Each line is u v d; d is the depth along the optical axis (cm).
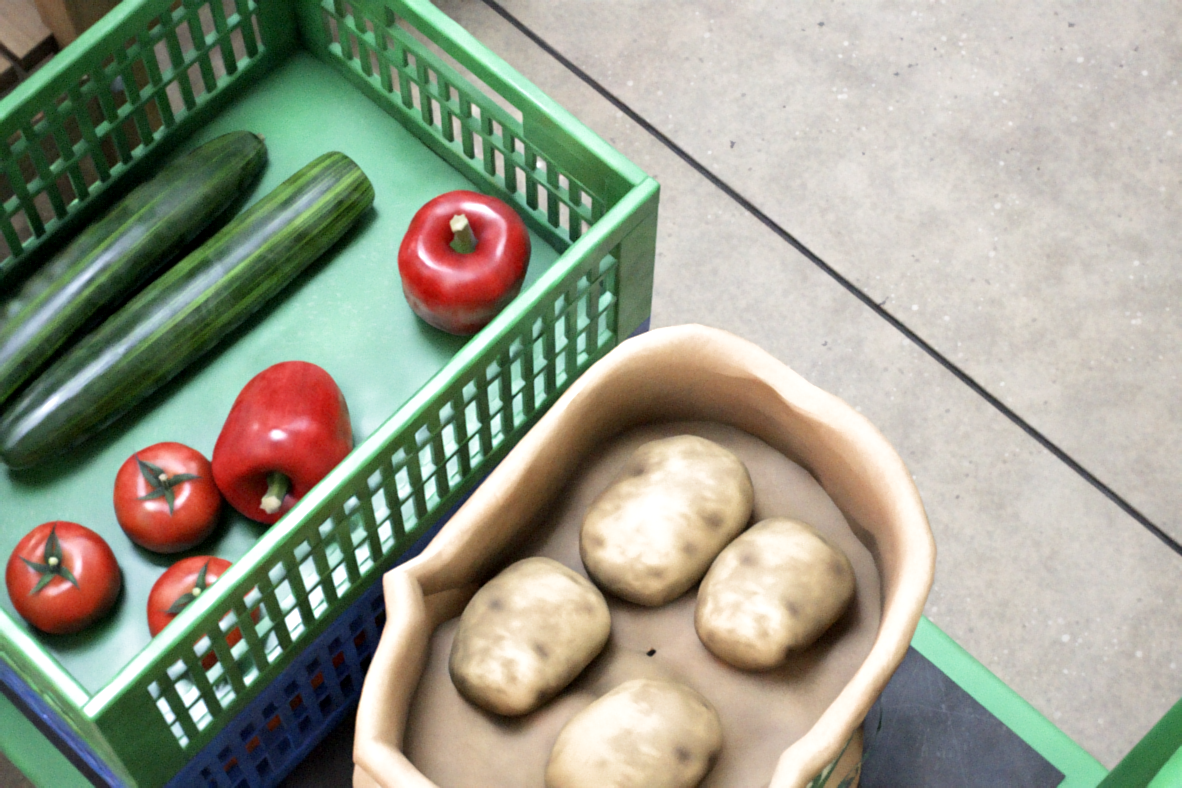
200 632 112.0
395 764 96.7
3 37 150.6
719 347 105.6
